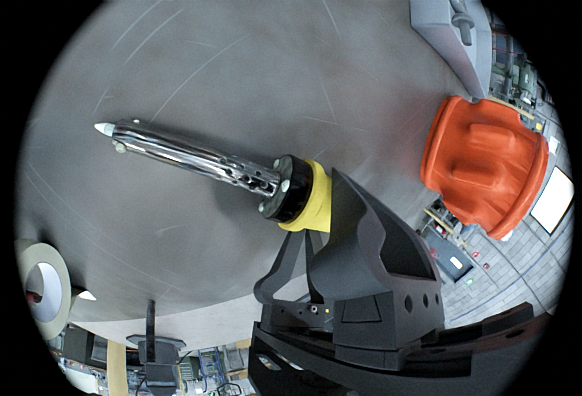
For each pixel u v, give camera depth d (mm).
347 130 104
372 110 100
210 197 94
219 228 110
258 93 69
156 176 70
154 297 123
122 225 71
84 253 58
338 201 62
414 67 83
